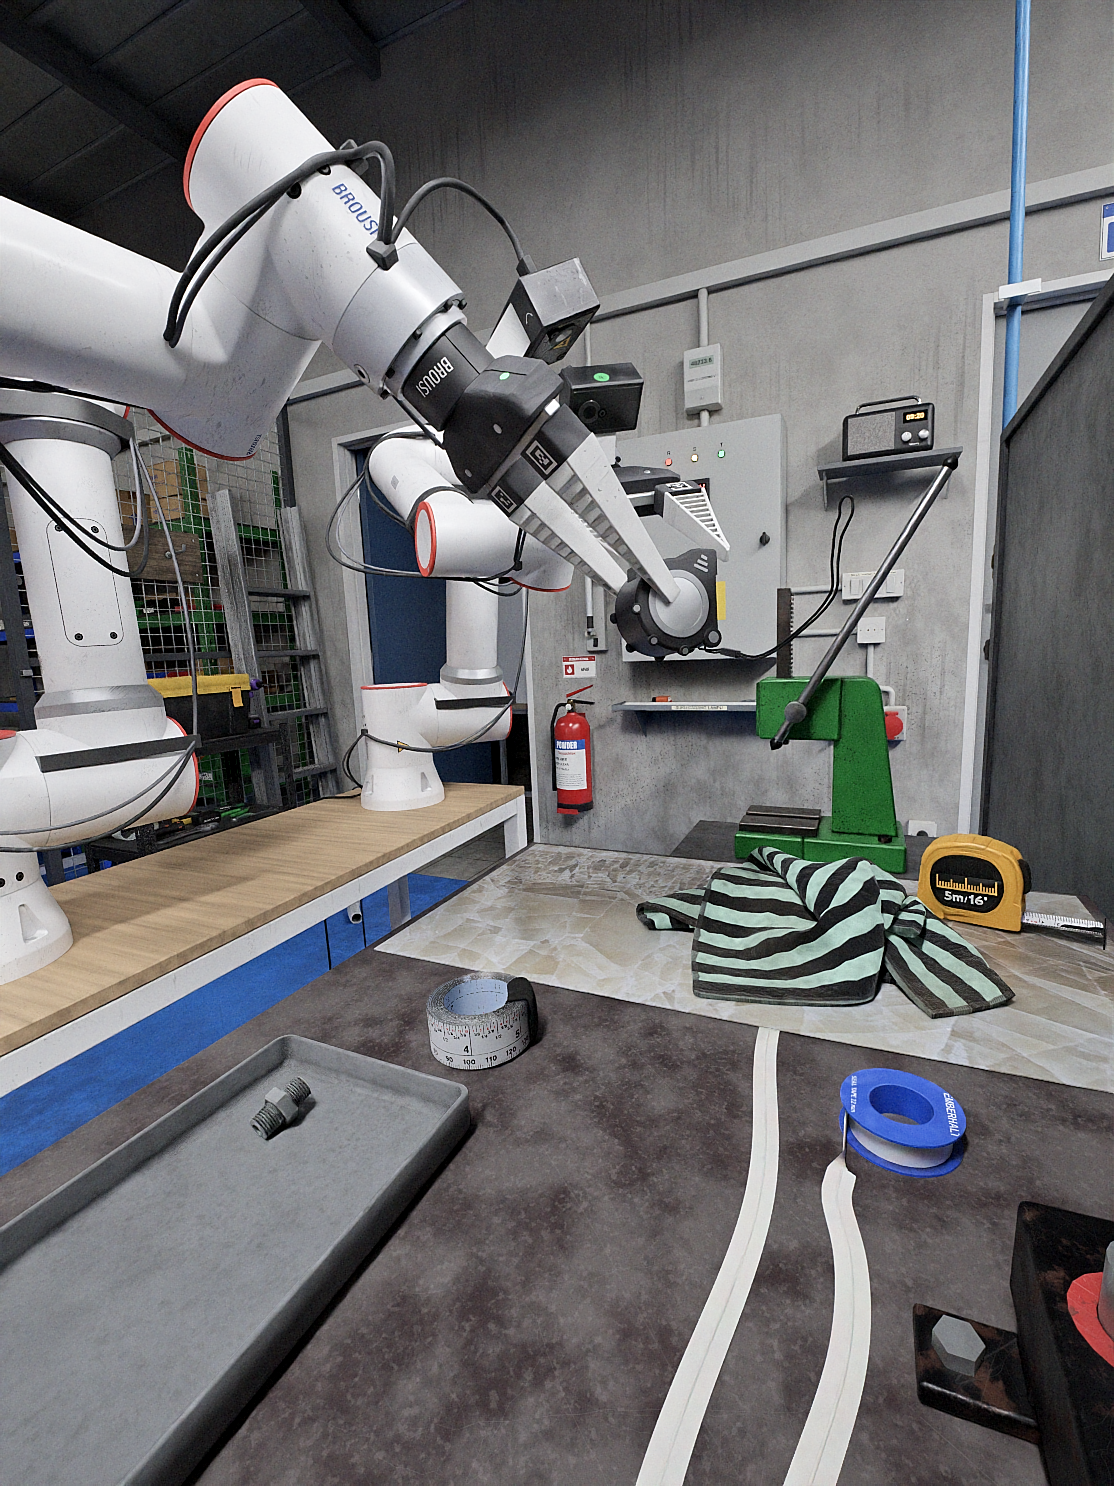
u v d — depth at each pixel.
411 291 0.352
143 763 0.658
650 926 0.535
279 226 0.336
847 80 1.982
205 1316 0.230
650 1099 0.341
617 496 0.394
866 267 2.046
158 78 2.704
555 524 0.451
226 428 0.418
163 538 2.568
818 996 0.419
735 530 2.174
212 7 2.410
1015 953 0.472
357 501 3.153
